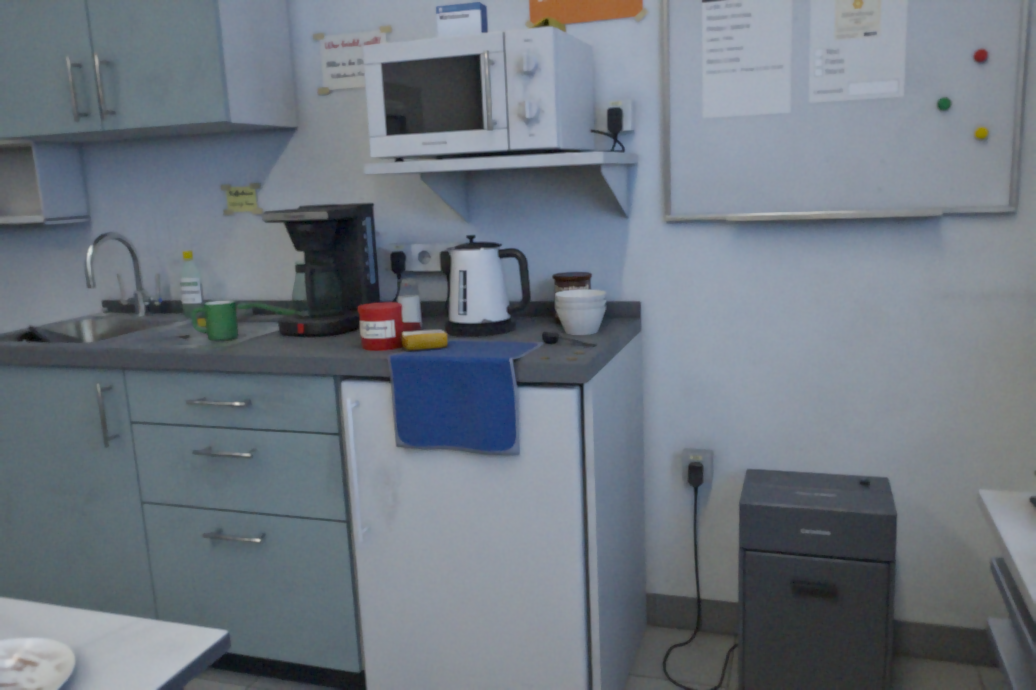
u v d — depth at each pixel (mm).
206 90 2220
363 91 2442
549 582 1903
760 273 2199
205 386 2095
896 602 2254
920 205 2037
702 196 2190
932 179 2018
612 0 2177
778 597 2020
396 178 2463
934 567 2206
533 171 2333
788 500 1995
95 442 2242
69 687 970
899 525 2213
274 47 2408
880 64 2004
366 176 2491
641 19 2168
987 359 2072
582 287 2212
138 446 2199
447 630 2011
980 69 1944
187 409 2126
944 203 2020
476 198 2399
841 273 2138
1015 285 2022
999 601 2173
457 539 1955
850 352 2168
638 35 2178
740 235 2196
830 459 2235
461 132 1963
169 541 2229
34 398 2279
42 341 2575
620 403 2082
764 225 2173
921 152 2014
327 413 2000
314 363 1961
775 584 2016
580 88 2078
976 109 1962
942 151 2000
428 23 2344
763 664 2064
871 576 1942
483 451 1852
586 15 2204
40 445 2305
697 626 2361
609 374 1961
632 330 2205
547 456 1844
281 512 2098
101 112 2282
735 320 2241
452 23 2025
